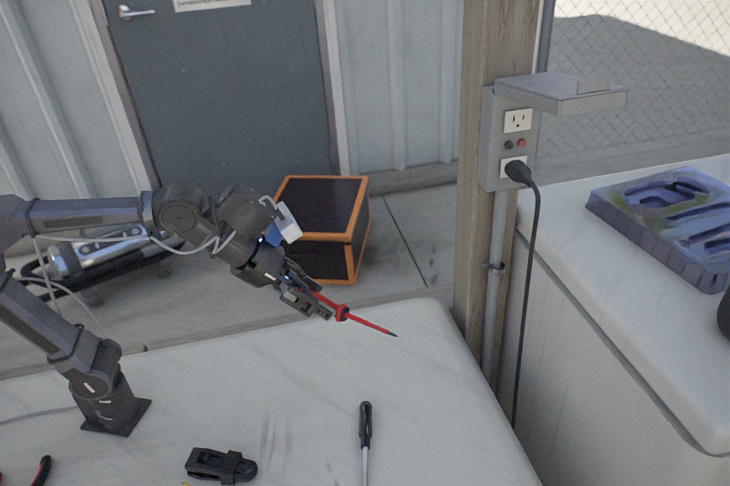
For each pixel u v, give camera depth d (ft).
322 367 3.293
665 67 13.617
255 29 7.233
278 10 7.166
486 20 2.556
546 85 2.260
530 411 3.651
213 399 3.139
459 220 3.447
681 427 2.184
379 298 6.160
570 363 2.962
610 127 10.822
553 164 9.662
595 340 2.661
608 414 2.664
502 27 2.591
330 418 2.971
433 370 3.216
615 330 2.473
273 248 2.581
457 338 3.470
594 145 10.193
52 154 7.627
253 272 2.526
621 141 10.262
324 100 7.991
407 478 2.641
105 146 7.730
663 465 2.297
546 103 2.110
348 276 7.101
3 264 2.492
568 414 3.096
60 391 3.275
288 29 7.326
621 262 2.779
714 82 12.531
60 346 2.626
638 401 2.394
